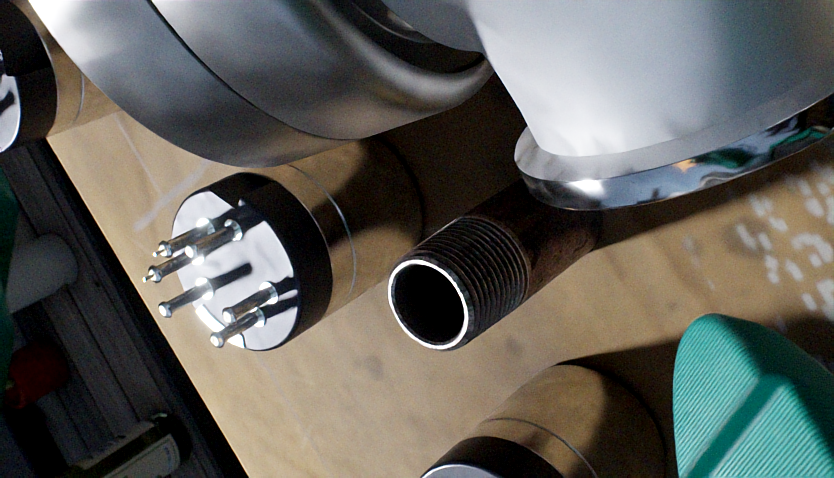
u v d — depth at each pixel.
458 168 0.208
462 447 0.187
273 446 0.271
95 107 0.235
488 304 0.167
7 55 0.216
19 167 1.397
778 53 0.122
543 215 0.181
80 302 1.426
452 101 0.145
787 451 0.069
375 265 0.207
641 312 0.196
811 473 0.066
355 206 0.201
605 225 0.194
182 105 0.134
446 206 0.213
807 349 0.180
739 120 0.123
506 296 0.171
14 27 0.217
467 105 0.202
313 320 0.198
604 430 0.192
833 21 0.124
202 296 0.202
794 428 0.069
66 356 1.492
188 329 0.274
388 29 0.135
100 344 1.433
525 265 0.174
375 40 0.132
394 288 0.172
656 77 0.123
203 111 0.135
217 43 0.125
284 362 0.257
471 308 0.164
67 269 1.384
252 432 0.274
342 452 0.257
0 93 0.219
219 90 0.131
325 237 0.194
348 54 0.126
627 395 0.200
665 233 0.187
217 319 0.205
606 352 0.203
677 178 0.124
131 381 1.422
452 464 0.183
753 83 0.123
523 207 0.180
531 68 0.129
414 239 0.215
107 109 0.240
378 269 0.208
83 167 0.276
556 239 0.181
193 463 1.407
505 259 0.171
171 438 1.368
